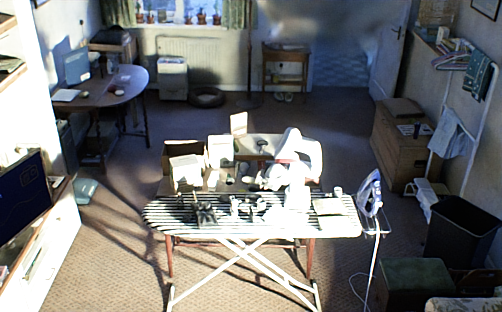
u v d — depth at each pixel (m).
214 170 3.177
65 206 3.368
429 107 4.653
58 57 4.352
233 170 3.183
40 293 2.963
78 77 4.305
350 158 4.777
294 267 3.428
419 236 3.762
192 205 2.692
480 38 3.648
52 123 3.392
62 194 3.289
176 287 3.233
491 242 3.181
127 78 4.481
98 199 4.071
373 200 2.712
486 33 3.557
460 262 3.179
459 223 3.405
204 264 3.430
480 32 3.650
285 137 2.407
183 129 5.220
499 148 3.344
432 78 4.590
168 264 3.233
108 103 3.998
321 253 3.563
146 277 3.305
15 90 3.100
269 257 3.510
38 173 2.822
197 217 2.593
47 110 3.304
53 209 3.140
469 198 3.782
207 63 5.923
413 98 5.111
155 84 6.137
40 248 3.101
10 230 2.690
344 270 3.415
